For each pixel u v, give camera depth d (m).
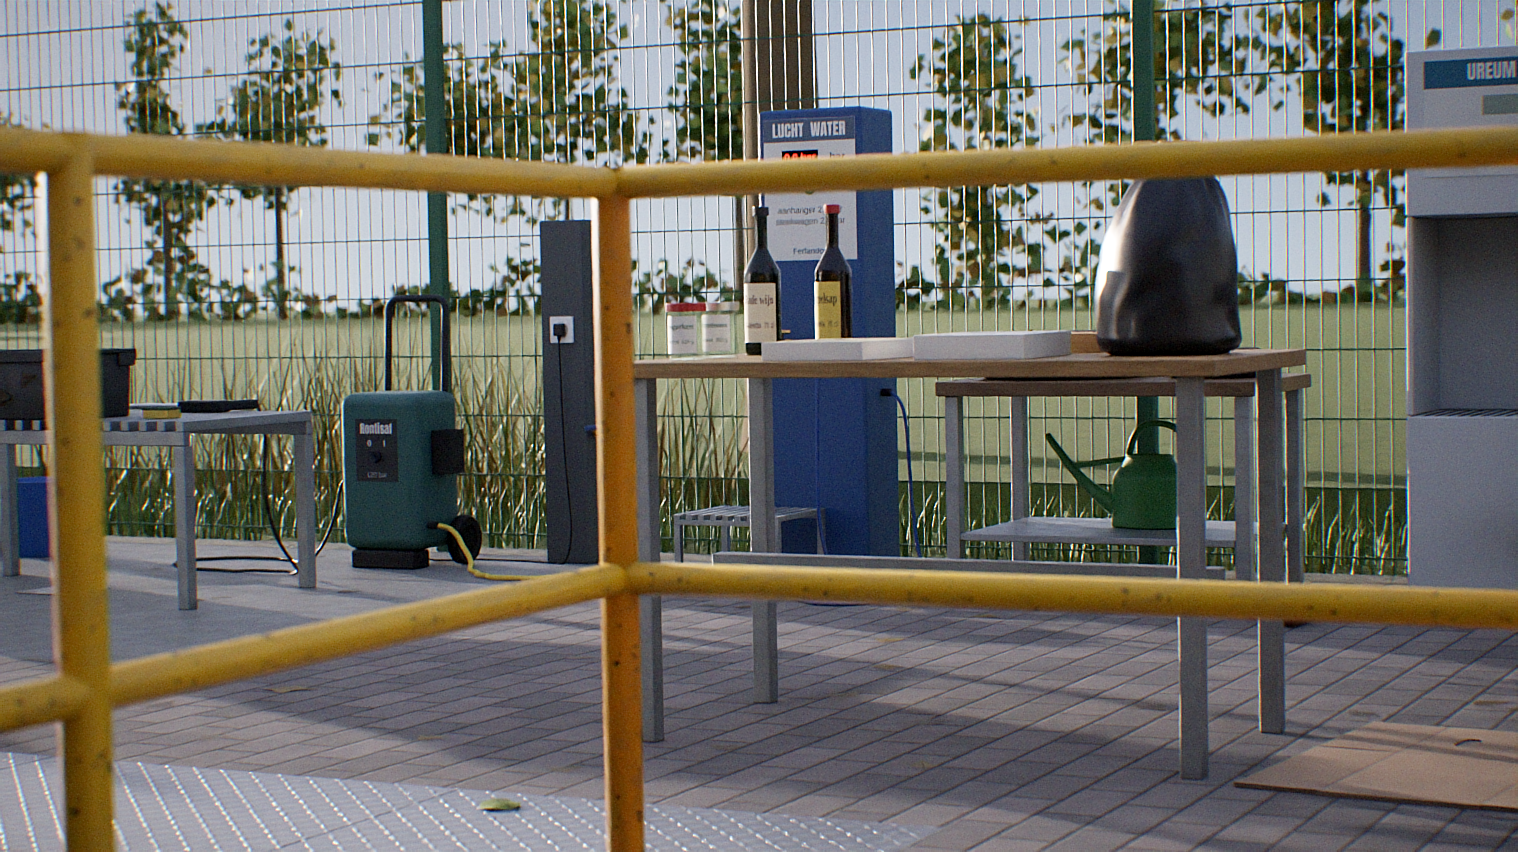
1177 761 4.704
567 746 4.987
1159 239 4.660
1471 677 5.621
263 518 9.937
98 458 2.407
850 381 7.747
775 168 3.172
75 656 2.400
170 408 7.471
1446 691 5.438
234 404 7.858
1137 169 2.967
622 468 3.294
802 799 4.422
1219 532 7.107
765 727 5.159
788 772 4.672
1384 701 5.325
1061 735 4.999
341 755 4.938
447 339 8.436
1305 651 6.065
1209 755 4.757
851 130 7.698
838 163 3.135
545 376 8.383
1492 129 2.795
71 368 2.386
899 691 5.585
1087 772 4.615
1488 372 7.049
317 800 4.499
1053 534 7.145
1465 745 4.776
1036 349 4.722
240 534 9.636
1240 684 5.588
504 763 4.819
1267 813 4.228
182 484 7.301
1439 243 7.088
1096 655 6.067
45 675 6.084
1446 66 6.738
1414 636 6.281
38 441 7.527
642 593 3.296
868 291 7.740
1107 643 6.266
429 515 8.297
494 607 3.019
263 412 7.823
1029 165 3.022
